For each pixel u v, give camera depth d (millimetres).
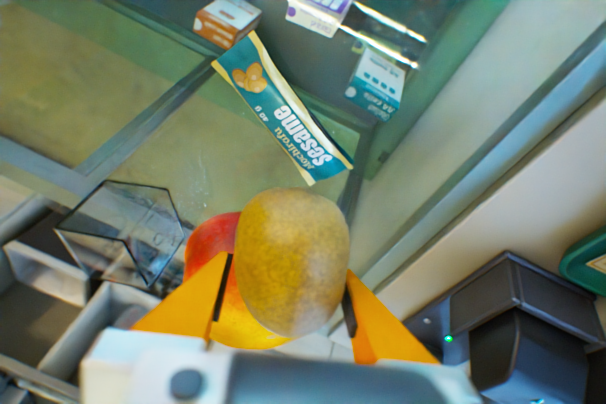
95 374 79
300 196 123
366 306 122
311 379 50
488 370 295
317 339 1728
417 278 382
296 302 112
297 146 294
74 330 1434
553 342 292
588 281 308
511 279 305
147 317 97
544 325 301
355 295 128
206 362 68
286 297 112
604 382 347
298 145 293
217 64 276
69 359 1554
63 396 1275
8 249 1575
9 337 1723
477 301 330
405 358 101
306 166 309
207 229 321
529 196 287
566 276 305
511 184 284
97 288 1792
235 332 306
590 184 267
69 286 1800
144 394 60
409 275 382
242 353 55
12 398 1311
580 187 271
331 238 114
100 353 81
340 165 305
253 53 262
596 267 307
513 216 302
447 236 335
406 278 386
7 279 1798
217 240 308
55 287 1778
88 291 1667
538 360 282
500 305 301
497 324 310
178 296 108
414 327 424
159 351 68
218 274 124
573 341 301
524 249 321
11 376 1303
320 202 125
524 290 302
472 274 352
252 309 120
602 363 357
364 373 54
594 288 307
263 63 260
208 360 69
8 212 1583
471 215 313
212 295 112
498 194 293
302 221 113
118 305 1705
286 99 270
